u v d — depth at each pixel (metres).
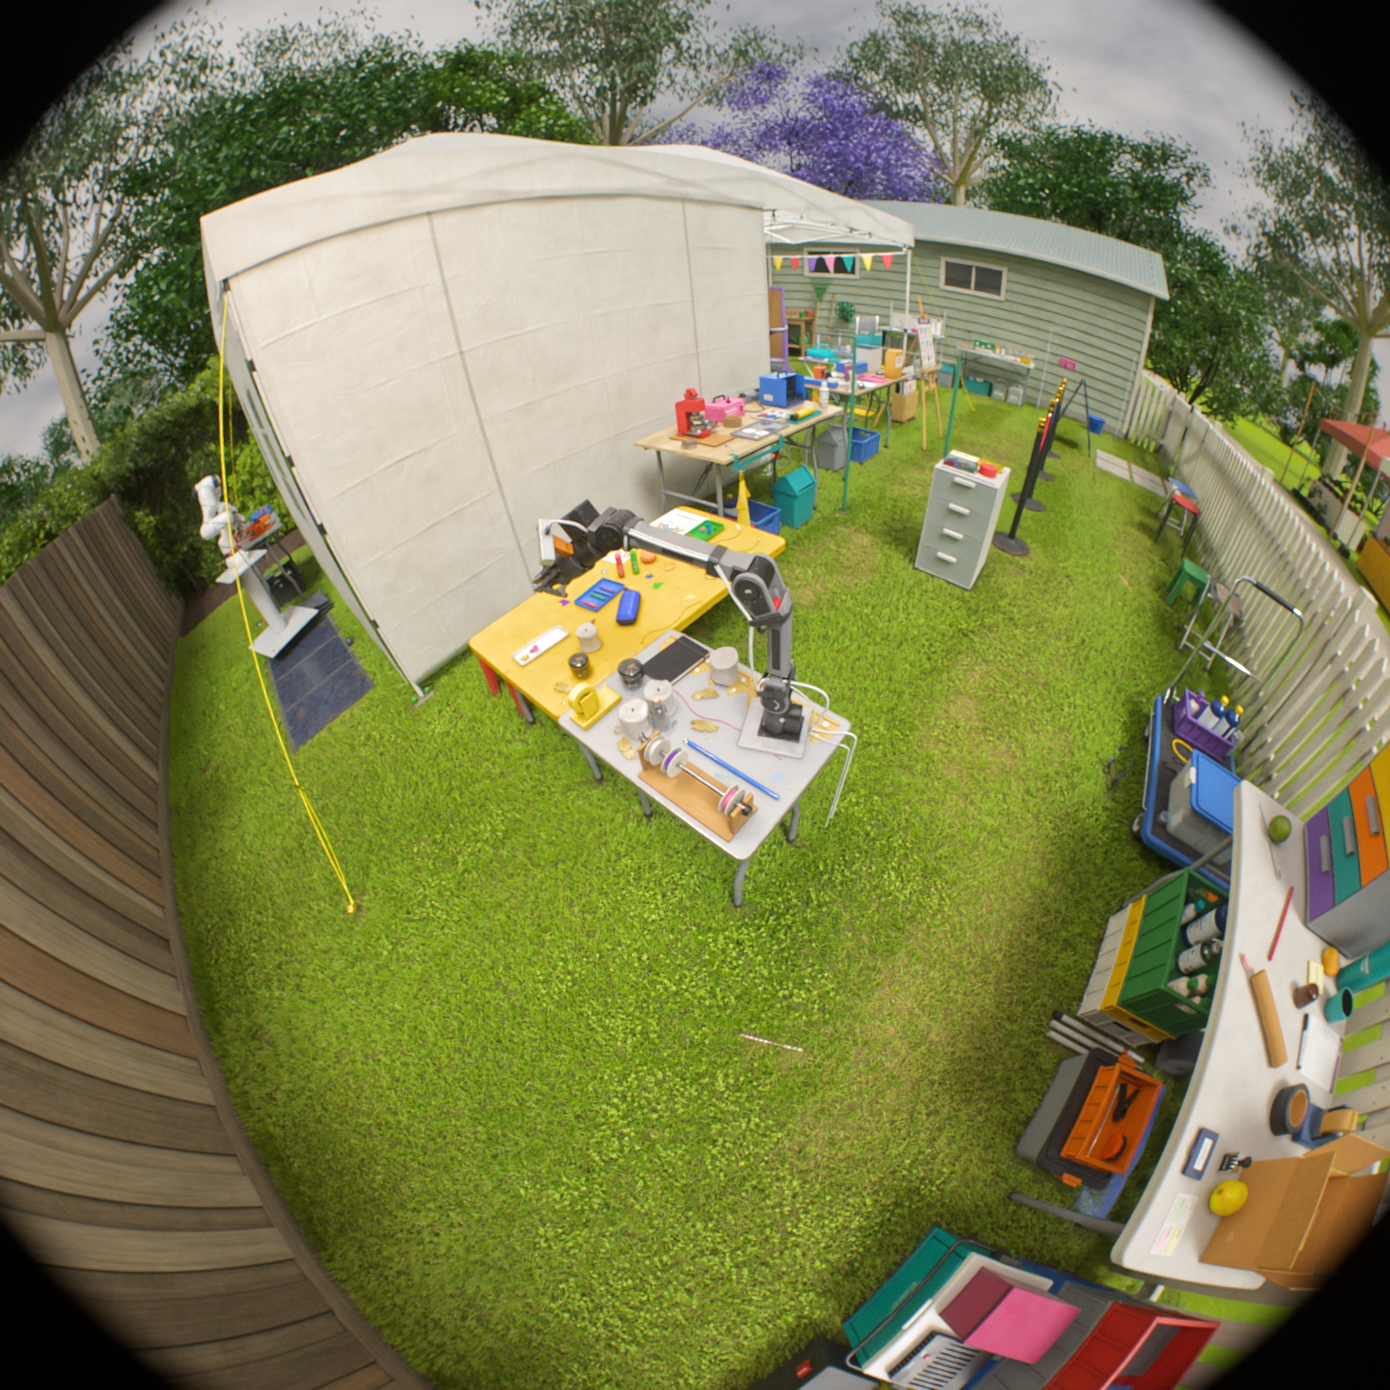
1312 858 0.474
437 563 1.940
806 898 1.436
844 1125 0.942
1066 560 2.598
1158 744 1.396
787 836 1.561
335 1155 0.815
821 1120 0.963
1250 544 1.645
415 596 1.927
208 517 1.942
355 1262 0.537
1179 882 0.863
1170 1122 0.597
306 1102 0.927
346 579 3.229
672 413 2.548
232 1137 0.673
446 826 1.711
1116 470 3.859
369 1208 0.705
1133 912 1.036
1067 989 1.047
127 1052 0.531
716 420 2.412
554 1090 1.070
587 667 1.448
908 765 1.719
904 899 1.379
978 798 1.588
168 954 1.073
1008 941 1.204
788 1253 0.669
